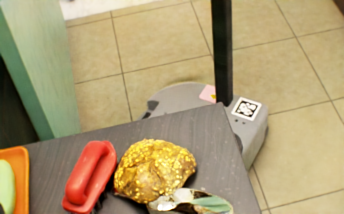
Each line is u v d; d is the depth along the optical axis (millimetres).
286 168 1388
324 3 1837
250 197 728
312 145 1430
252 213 711
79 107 1601
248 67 1653
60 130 1082
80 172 697
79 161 711
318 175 1364
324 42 1701
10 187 736
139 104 1587
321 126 1471
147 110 1420
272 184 1359
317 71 1616
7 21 771
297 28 1758
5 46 800
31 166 796
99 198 748
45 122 948
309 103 1532
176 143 803
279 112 1519
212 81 1625
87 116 1573
